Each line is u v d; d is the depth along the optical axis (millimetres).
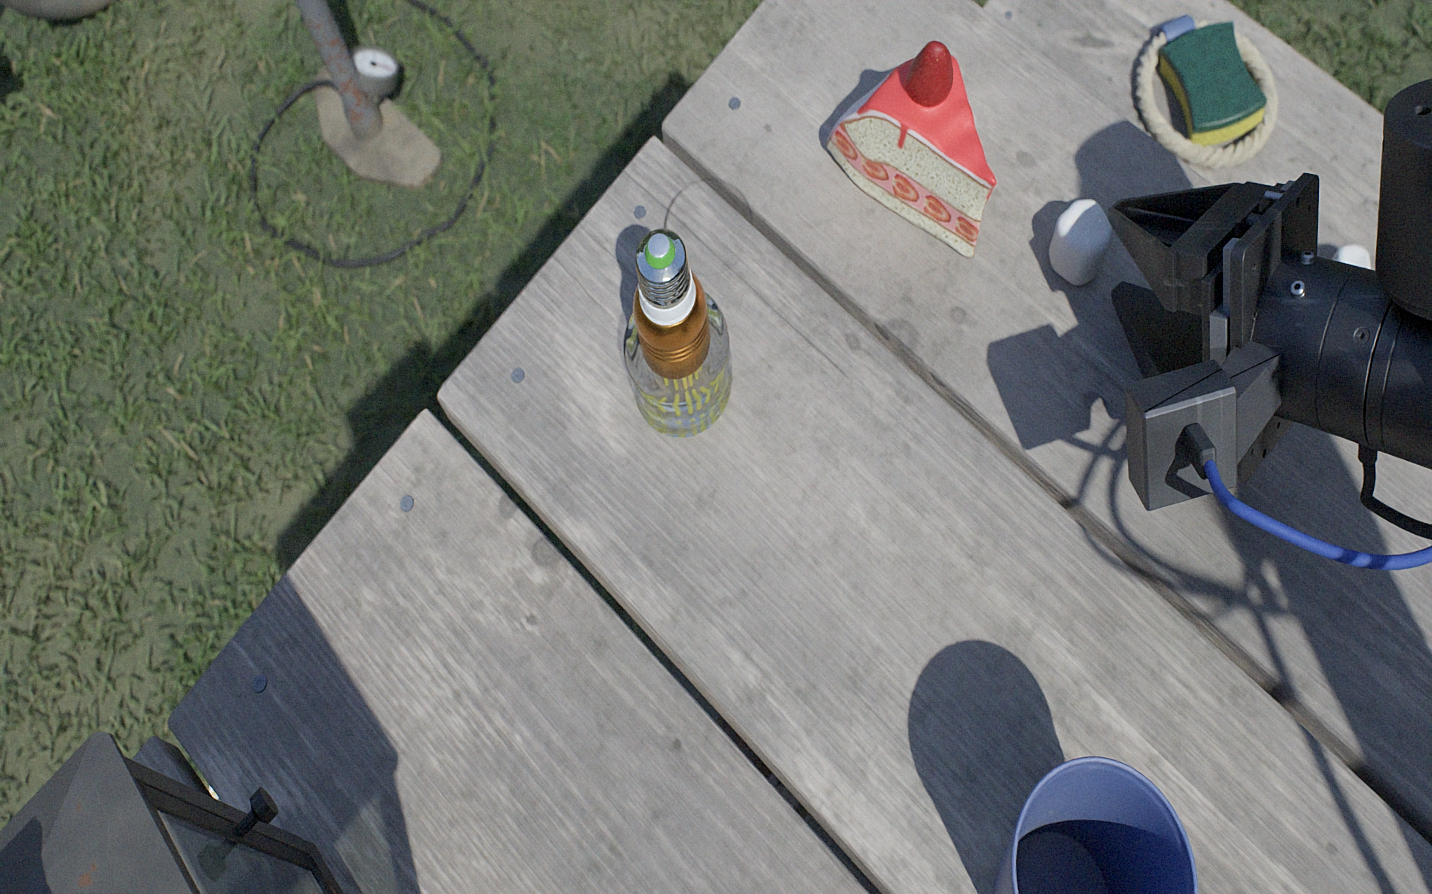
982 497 595
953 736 551
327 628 578
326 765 553
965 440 606
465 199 1553
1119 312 608
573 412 617
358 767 553
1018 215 656
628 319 636
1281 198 504
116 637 1350
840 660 565
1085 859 526
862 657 566
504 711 561
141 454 1436
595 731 557
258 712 563
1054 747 549
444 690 565
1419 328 452
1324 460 600
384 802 547
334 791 549
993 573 580
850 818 539
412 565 589
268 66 1648
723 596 578
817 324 633
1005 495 595
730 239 654
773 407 615
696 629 572
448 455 610
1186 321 580
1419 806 537
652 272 516
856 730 553
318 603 582
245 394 1451
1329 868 527
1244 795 540
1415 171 413
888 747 550
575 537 592
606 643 572
